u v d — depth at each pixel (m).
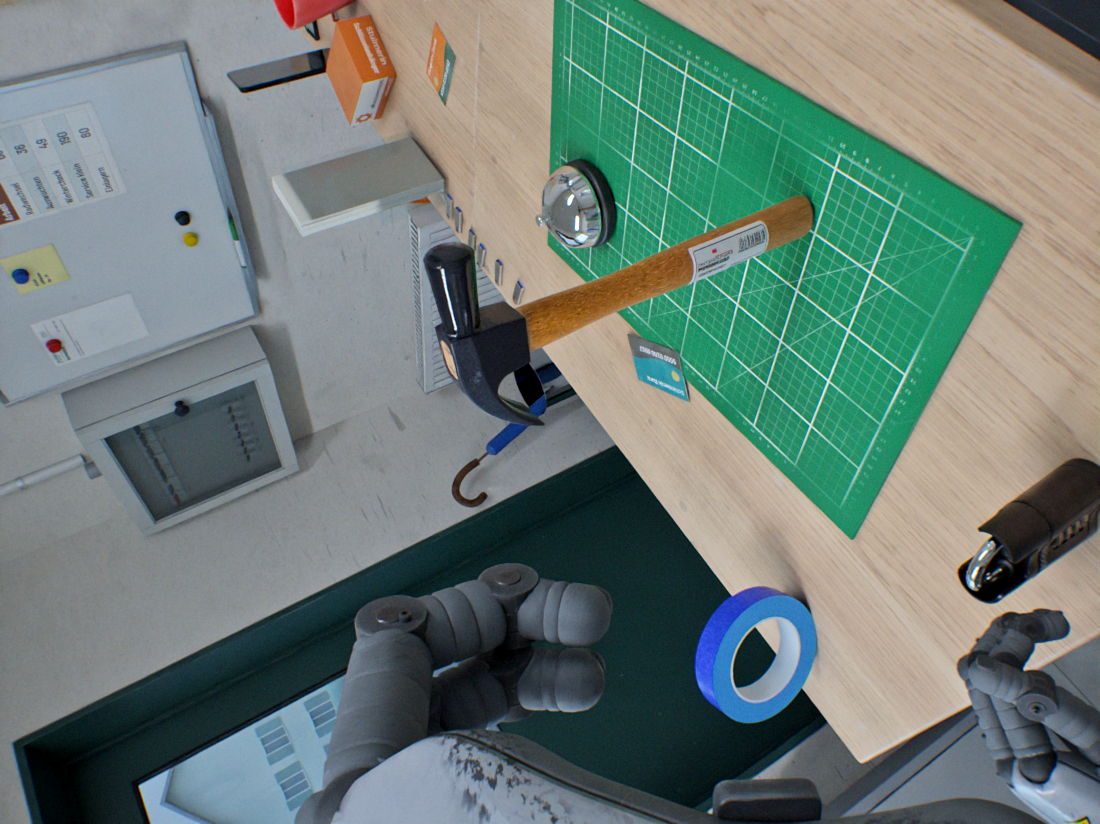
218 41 1.506
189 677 2.188
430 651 0.178
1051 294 0.428
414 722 0.151
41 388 1.859
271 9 1.515
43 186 1.516
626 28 0.640
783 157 0.550
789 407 0.648
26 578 2.225
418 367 2.529
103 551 2.288
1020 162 0.415
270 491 2.441
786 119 0.535
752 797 0.111
